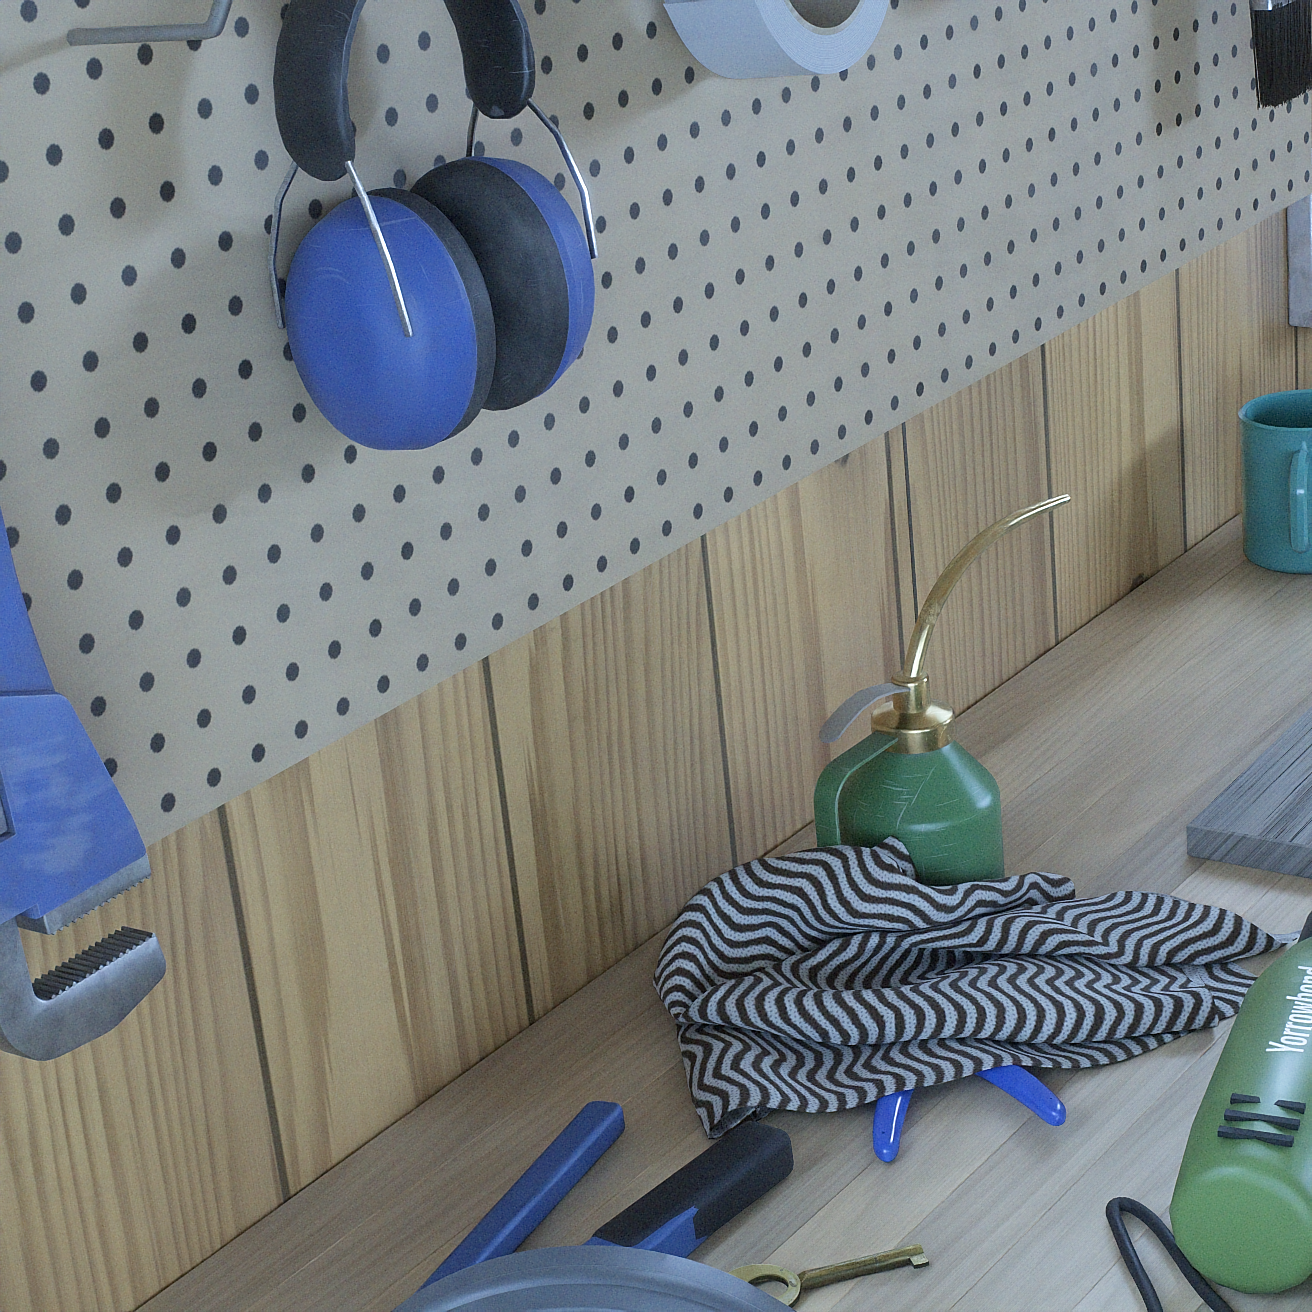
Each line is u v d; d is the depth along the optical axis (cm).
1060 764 156.2
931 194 148.3
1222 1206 107.9
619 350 128.9
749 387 137.6
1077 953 133.2
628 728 138.2
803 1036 129.1
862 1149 122.2
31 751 95.7
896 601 156.6
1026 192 156.2
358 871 123.8
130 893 112.9
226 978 118.1
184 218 106.3
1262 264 187.6
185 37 97.2
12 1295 111.0
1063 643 172.1
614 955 140.1
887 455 153.6
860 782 137.1
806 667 150.3
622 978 138.4
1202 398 183.4
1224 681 164.5
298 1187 123.7
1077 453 170.9
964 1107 124.6
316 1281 117.0
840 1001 128.5
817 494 148.7
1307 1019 115.9
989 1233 115.5
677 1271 78.8
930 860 135.4
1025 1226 115.8
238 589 111.5
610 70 125.4
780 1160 119.5
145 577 107.4
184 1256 118.5
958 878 136.1
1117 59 162.2
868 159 143.0
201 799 111.6
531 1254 79.4
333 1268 117.8
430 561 120.5
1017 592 167.5
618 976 138.7
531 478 125.2
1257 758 150.3
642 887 141.2
